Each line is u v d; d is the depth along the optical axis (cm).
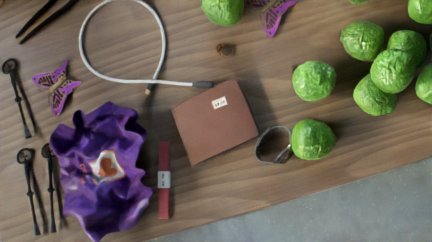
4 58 82.5
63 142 76.8
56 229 76.0
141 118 80.3
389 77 71.9
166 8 83.9
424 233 148.5
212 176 78.4
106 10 84.0
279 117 80.2
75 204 73.6
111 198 75.4
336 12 83.5
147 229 76.8
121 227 75.9
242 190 78.0
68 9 83.8
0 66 82.2
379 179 151.8
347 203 150.4
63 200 77.6
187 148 77.5
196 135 77.8
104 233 74.8
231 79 81.5
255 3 83.2
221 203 77.6
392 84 72.4
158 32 83.1
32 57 82.5
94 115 77.2
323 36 82.7
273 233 148.8
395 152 79.0
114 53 82.5
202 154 77.3
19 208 77.3
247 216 149.8
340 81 81.3
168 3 84.1
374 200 150.5
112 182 75.5
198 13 83.7
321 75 75.8
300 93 76.5
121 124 77.7
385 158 78.8
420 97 77.2
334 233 148.7
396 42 77.2
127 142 78.1
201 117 78.3
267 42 82.6
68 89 80.8
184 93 81.1
